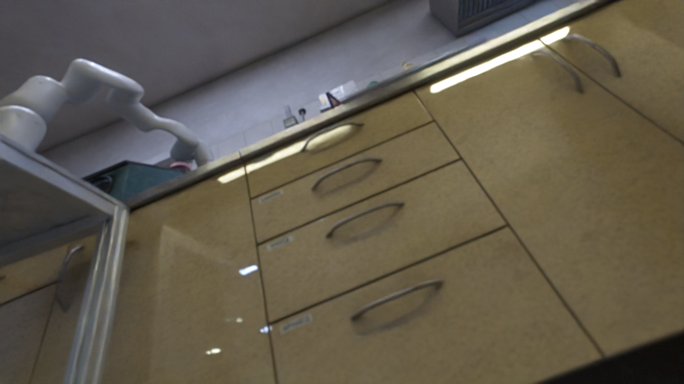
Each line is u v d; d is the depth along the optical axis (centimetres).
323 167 81.6
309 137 88.4
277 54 248.2
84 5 193.3
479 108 78.8
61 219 77.8
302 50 242.2
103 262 70.4
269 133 199.6
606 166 63.0
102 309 65.0
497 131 73.8
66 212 76.6
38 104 88.8
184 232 81.6
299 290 65.4
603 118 68.8
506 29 195.4
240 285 69.5
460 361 52.0
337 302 62.2
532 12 197.4
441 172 71.8
